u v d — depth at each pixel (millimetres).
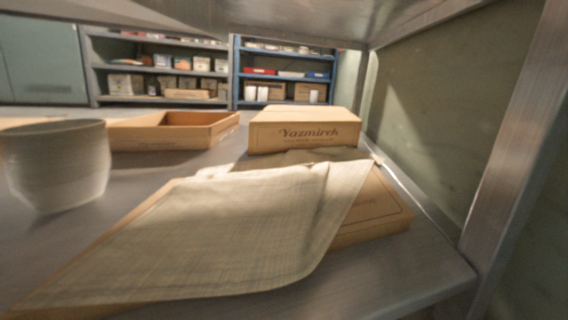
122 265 155
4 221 218
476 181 279
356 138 538
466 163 299
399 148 506
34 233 207
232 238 189
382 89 663
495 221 190
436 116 379
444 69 371
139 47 1550
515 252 222
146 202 230
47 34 1112
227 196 251
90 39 1193
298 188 273
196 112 591
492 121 265
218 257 168
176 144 435
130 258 162
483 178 207
